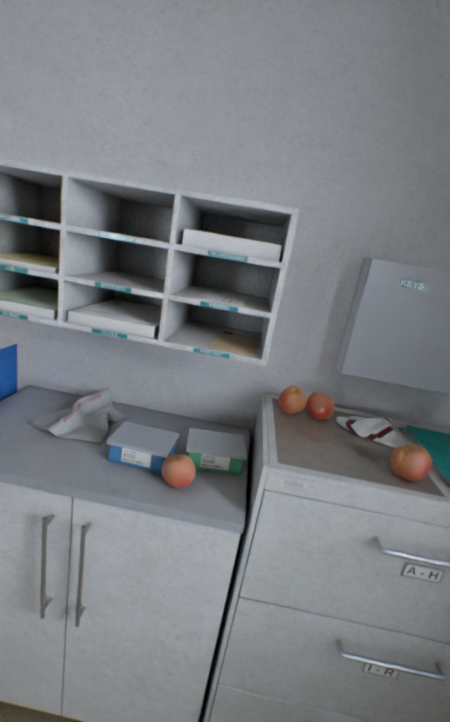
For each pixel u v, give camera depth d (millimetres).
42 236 1108
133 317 897
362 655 877
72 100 1005
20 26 968
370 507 760
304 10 895
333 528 784
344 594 831
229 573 837
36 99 1013
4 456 868
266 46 924
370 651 871
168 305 821
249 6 904
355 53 909
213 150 1003
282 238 918
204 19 921
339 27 897
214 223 1046
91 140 1028
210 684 1015
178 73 960
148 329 837
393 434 976
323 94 940
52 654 978
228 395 1205
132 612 903
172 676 953
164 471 841
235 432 1180
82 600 910
